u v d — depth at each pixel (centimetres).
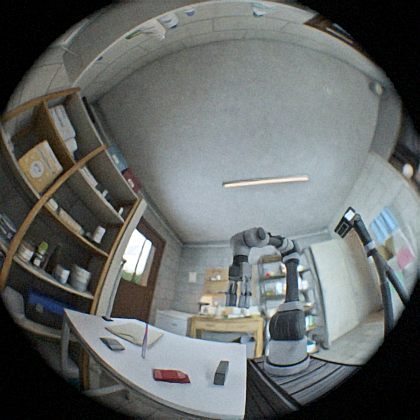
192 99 85.8
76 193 68.1
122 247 83.4
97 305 45.2
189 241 292.3
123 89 70.8
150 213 184.9
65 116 34.4
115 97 75.6
